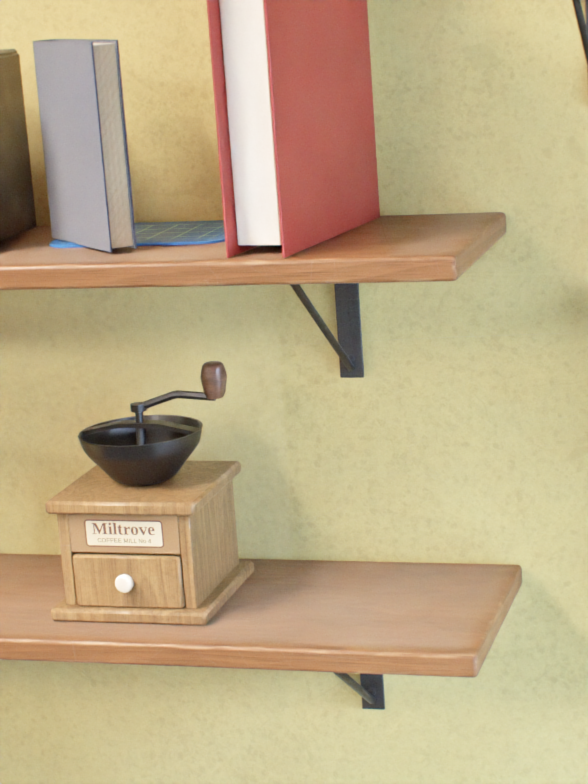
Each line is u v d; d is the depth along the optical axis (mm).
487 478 1873
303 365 1897
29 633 1772
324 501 1925
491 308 1831
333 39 1689
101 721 2057
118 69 1664
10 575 1946
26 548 2031
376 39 1799
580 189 1781
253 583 1869
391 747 1971
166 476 1797
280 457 1927
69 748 2075
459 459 1876
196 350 1924
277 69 1582
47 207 1930
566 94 1763
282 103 1593
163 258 1654
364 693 1901
